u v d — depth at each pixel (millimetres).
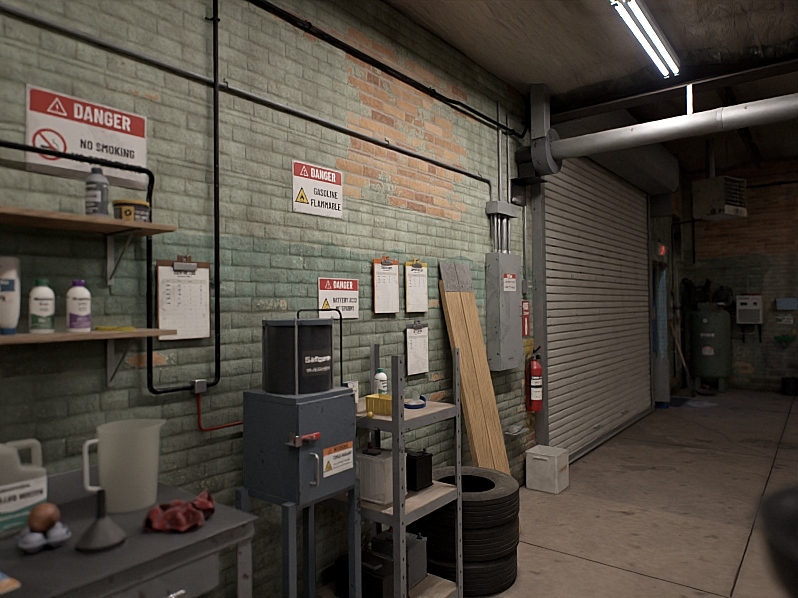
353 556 2326
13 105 1755
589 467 5110
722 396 8853
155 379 2108
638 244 7414
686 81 3953
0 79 1732
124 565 1368
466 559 2858
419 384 3477
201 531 1571
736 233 9580
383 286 3169
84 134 1917
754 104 3570
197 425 2244
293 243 2668
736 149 8662
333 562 2843
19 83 1770
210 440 2293
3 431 1714
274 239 2583
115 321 1992
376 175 3178
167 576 1453
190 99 2248
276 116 2601
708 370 9232
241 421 2372
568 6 3219
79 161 1903
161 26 2155
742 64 3816
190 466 2219
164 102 2158
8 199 1738
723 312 9245
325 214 2838
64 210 1867
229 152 2390
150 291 2063
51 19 1846
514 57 3825
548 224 4999
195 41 2271
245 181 2454
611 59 3908
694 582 2991
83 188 1915
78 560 1398
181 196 2207
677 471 4958
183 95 2225
